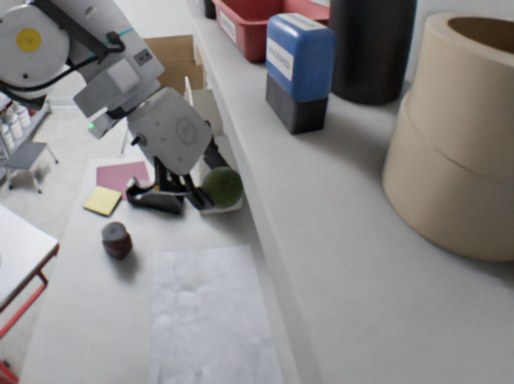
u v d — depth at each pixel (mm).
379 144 160
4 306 496
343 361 56
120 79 323
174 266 483
